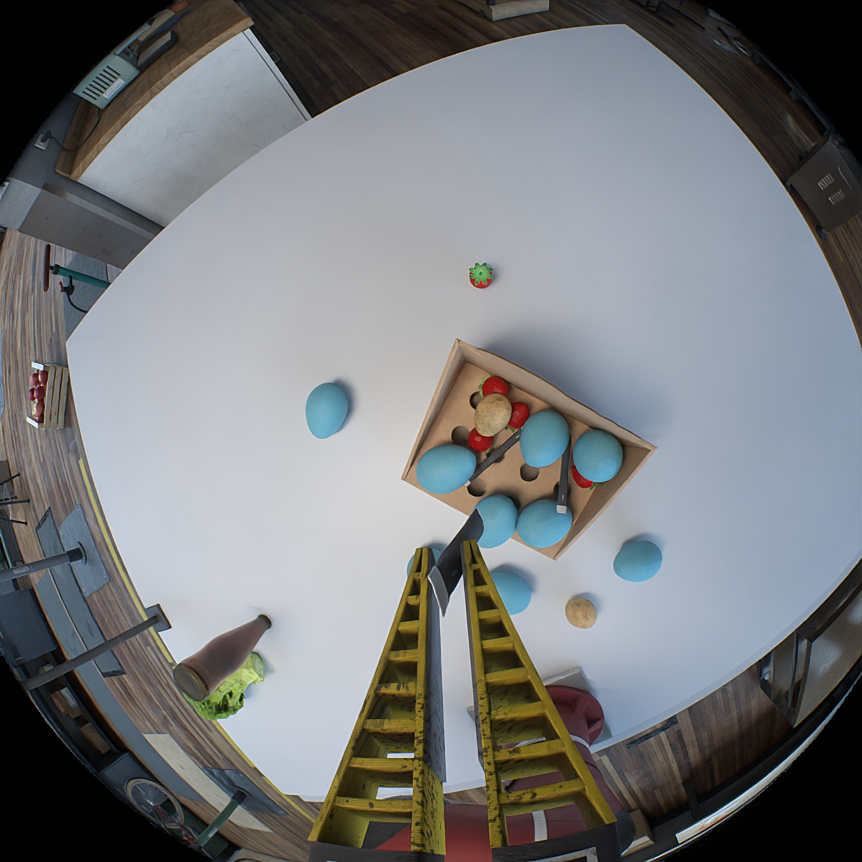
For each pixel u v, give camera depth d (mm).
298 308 573
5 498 1623
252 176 591
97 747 1463
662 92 479
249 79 651
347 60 1351
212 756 1495
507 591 472
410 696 71
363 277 558
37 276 1741
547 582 521
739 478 477
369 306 556
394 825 212
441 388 427
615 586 506
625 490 505
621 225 502
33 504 1718
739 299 474
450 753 540
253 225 588
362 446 558
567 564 517
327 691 571
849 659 600
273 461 579
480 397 533
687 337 490
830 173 694
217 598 601
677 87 472
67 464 1608
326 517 566
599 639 508
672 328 494
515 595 471
